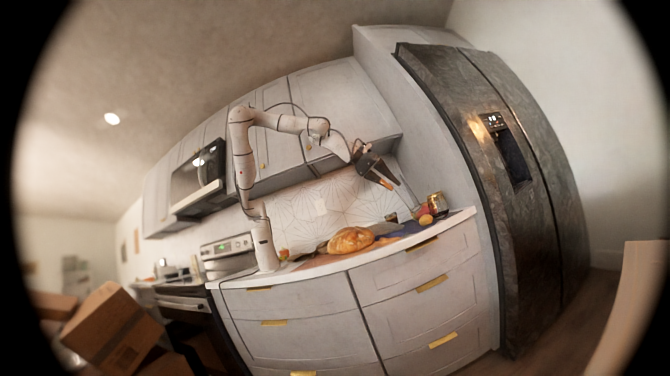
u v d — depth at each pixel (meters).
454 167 0.548
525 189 0.365
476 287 0.423
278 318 0.458
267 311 0.465
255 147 0.954
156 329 0.284
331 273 0.498
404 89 0.683
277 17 0.637
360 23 0.855
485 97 0.460
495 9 0.359
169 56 0.451
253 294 0.483
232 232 1.176
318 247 0.895
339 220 1.141
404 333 0.420
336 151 0.587
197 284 0.467
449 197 0.650
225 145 1.002
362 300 0.462
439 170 0.674
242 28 0.604
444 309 0.426
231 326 0.446
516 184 0.439
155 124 0.809
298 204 1.187
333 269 0.474
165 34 0.312
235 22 0.536
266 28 0.688
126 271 1.150
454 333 0.376
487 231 0.450
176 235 1.215
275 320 0.455
